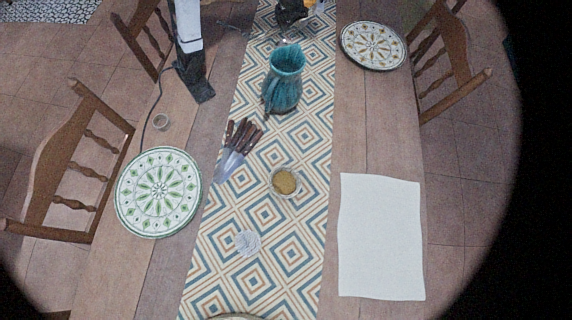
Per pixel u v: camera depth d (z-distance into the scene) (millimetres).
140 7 811
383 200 610
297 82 609
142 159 669
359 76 790
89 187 1395
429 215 1245
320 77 791
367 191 623
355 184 633
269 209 613
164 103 771
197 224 605
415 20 1314
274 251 568
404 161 654
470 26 1905
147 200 627
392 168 647
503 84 1617
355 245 565
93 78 1769
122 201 617
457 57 700
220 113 747
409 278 521
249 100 762
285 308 511
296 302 515
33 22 2145
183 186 641
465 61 664
